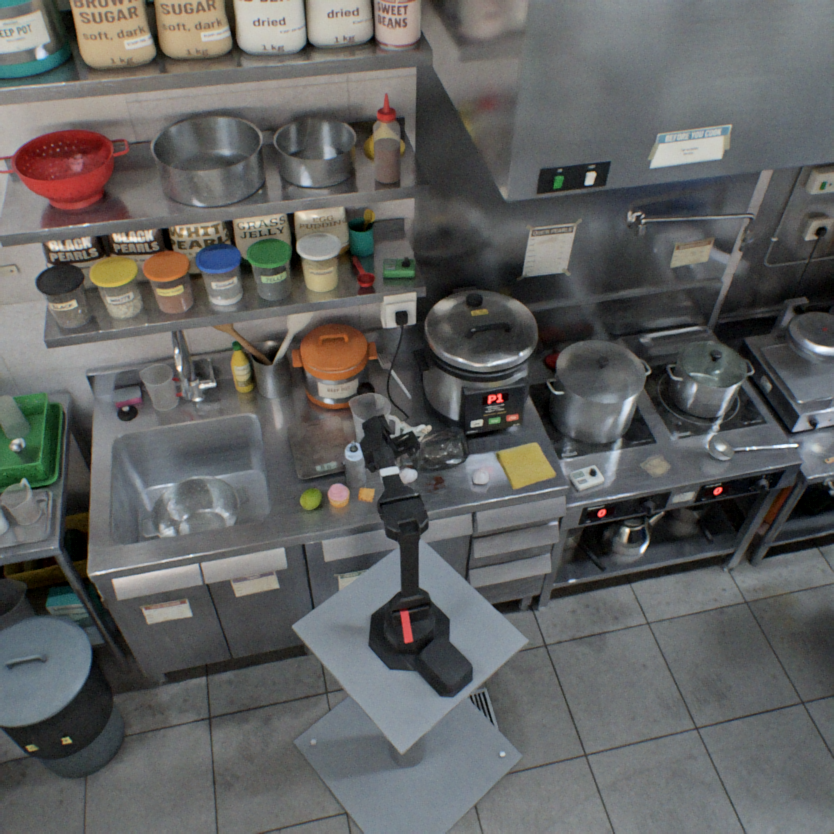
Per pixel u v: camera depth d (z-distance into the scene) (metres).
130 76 1.673
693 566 3.166
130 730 2.713
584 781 2.624
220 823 2.525
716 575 3.141
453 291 2.540
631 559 2.984
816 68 1.485
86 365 2.562
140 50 1.677
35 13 1.602
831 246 2.926
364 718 2.738
